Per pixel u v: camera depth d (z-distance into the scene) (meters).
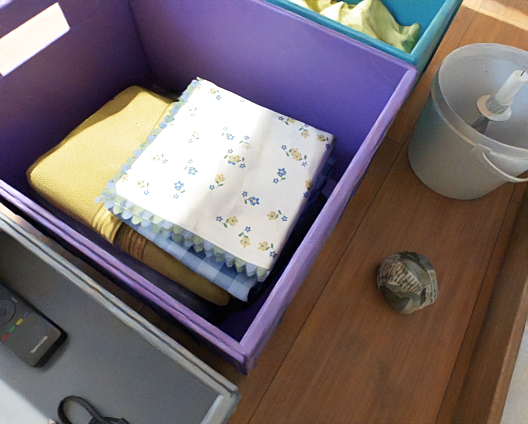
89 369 0.430
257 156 0.435
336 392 0.440
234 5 0.418
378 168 0.600
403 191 0.581
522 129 0.564
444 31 0.563
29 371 0.426
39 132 0.490
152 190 0.406
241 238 0.384
